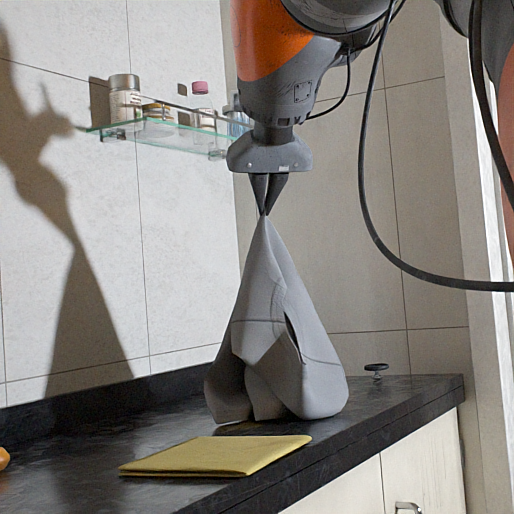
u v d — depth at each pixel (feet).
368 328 4.842
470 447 4.536
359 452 3.204
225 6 5.387
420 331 4.692
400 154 4.783
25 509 2.296
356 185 4.908
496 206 4.733
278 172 3.498
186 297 4.714
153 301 4.437
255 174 3.500
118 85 4.104
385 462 3.564
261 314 3.481
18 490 2.543
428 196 4.696
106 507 2.243
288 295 3.602
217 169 5.161
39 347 3.667
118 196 4.269
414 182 4.738
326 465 2.938
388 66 4.836
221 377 3.634
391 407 3.564
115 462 2.855
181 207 4.766
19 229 3.637
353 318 4.889
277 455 2.632
